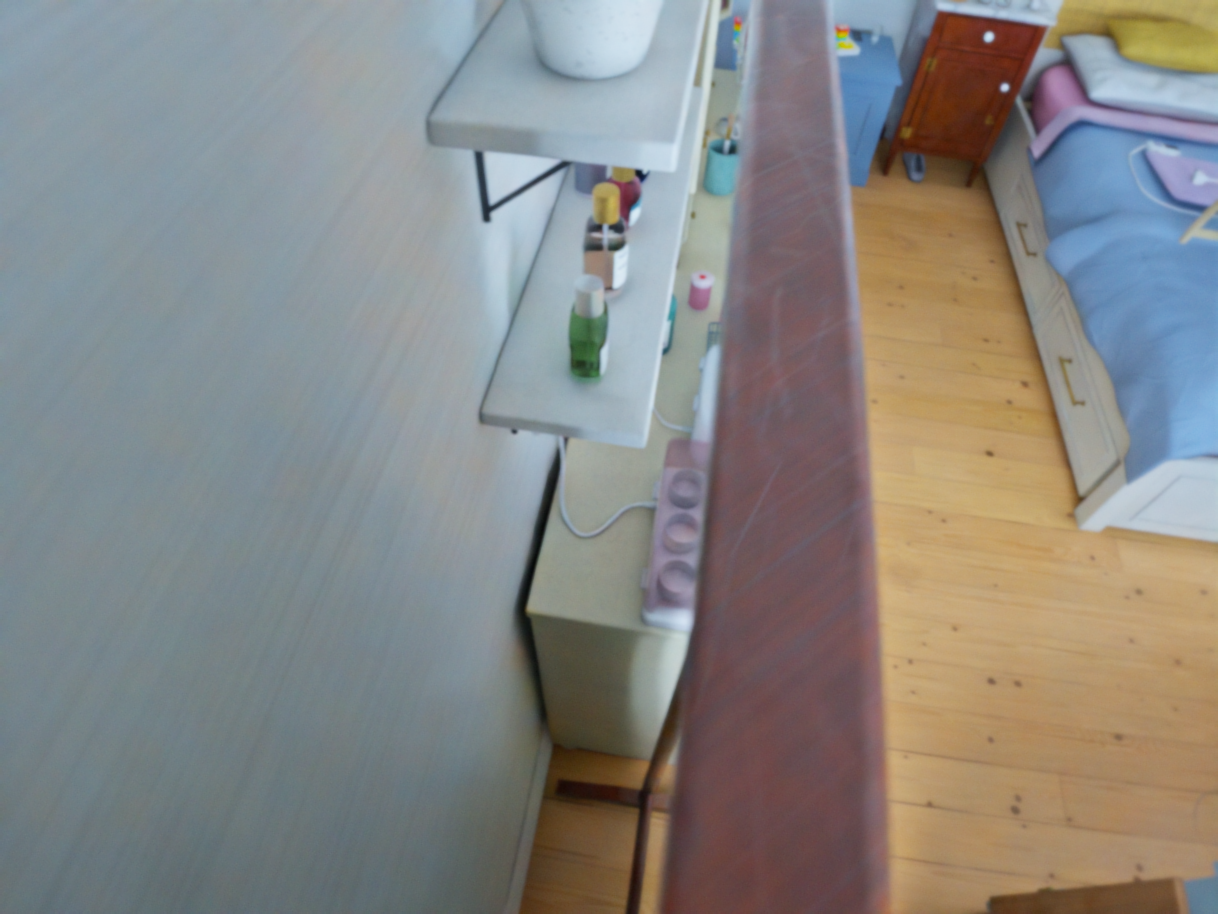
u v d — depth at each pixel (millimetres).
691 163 898
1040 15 2461
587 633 1002
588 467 1086
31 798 200
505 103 431
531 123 417
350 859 477
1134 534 2010
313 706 389
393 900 592
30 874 202
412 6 379
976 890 1465
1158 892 876
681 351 1238
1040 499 2078
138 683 243
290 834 380
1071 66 2754
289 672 356
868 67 2695
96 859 230
